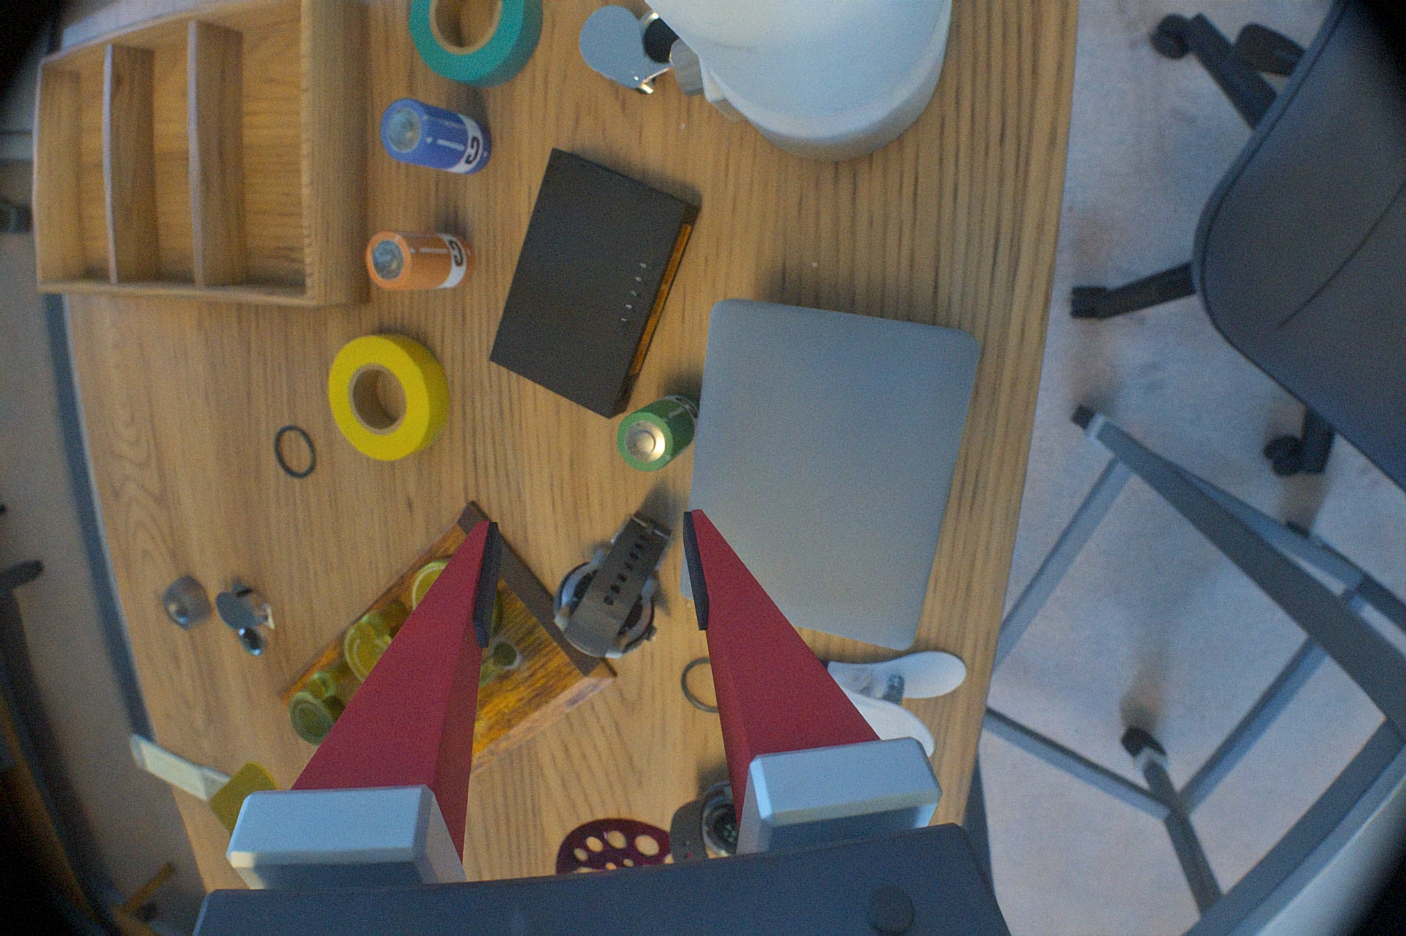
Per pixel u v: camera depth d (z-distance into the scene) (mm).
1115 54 843
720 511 260
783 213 294
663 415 283
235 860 86
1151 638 1016
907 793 102
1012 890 1188
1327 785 990
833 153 261
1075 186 898
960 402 228
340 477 394
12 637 1947
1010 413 290
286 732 467
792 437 246
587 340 307
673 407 297
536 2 292
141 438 436
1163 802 874
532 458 356
